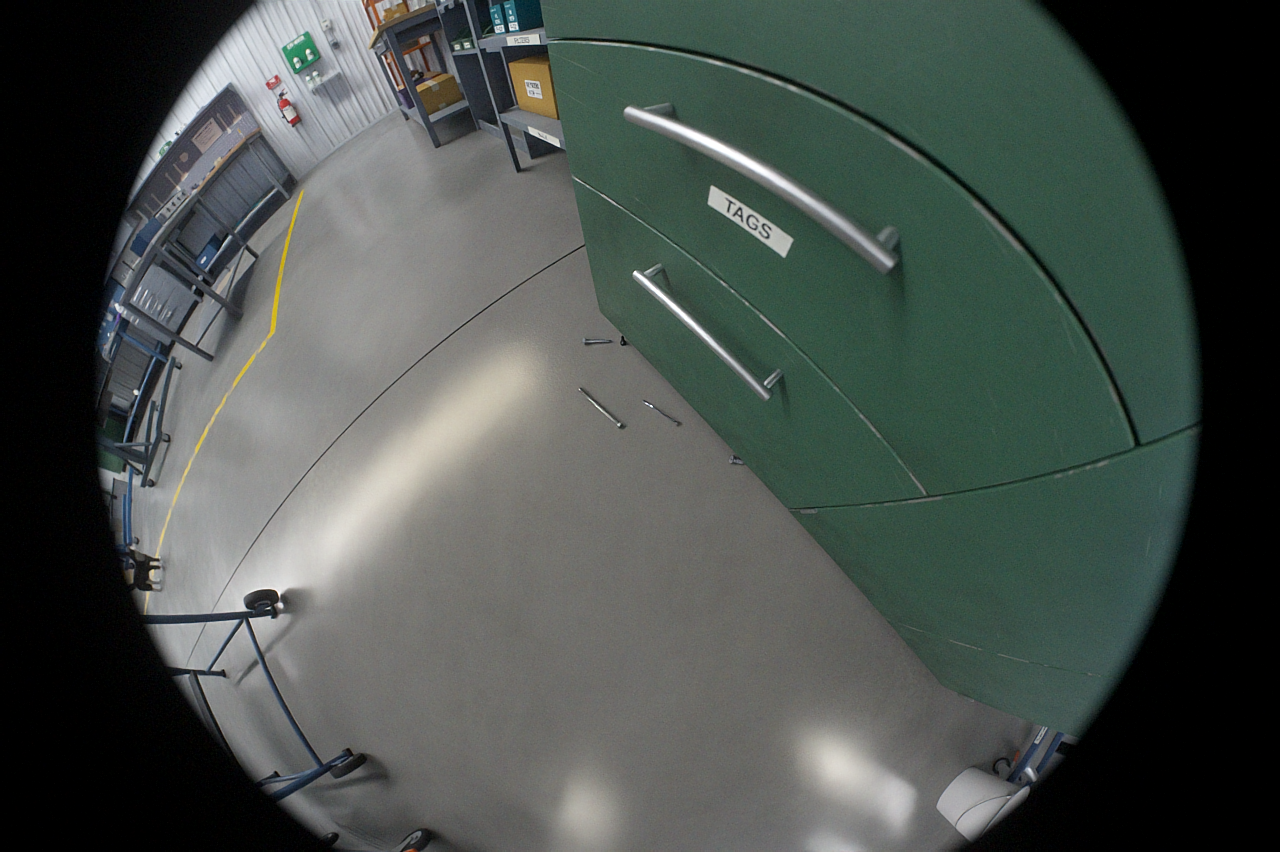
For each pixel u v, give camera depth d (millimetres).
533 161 1154
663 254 352
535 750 402
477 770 352
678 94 172
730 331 350
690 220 274
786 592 562
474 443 684
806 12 72
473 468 661
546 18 168
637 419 709
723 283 304
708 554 600
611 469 667
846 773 332
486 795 314
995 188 69
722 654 514
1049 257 61
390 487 633
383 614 505
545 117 780
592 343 782
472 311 827
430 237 975
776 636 524
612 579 580
